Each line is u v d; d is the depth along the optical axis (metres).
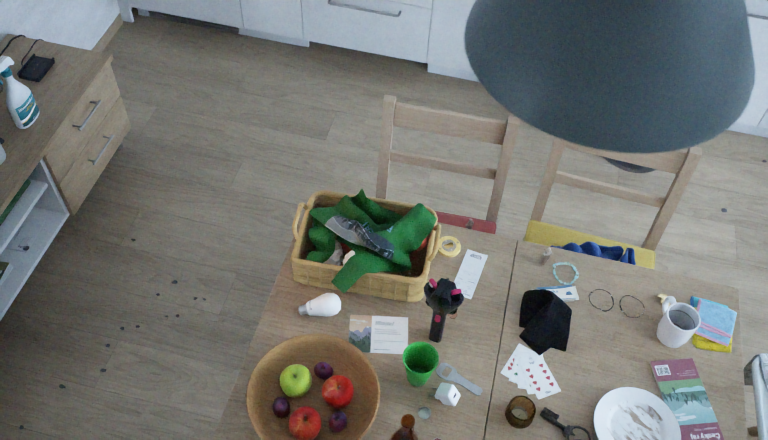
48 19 3.149
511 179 3.193
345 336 1.861
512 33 0.942
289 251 2.012
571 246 2.313
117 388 2.547
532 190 3.160
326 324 1.880
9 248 2.736
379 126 3.358
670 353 1.865
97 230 2.949
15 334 2.658
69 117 2.652
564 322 1.901
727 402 1.790
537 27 0.912
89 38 3.484
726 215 3.115
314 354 1.807
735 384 1.820
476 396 1.775
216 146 3.247
